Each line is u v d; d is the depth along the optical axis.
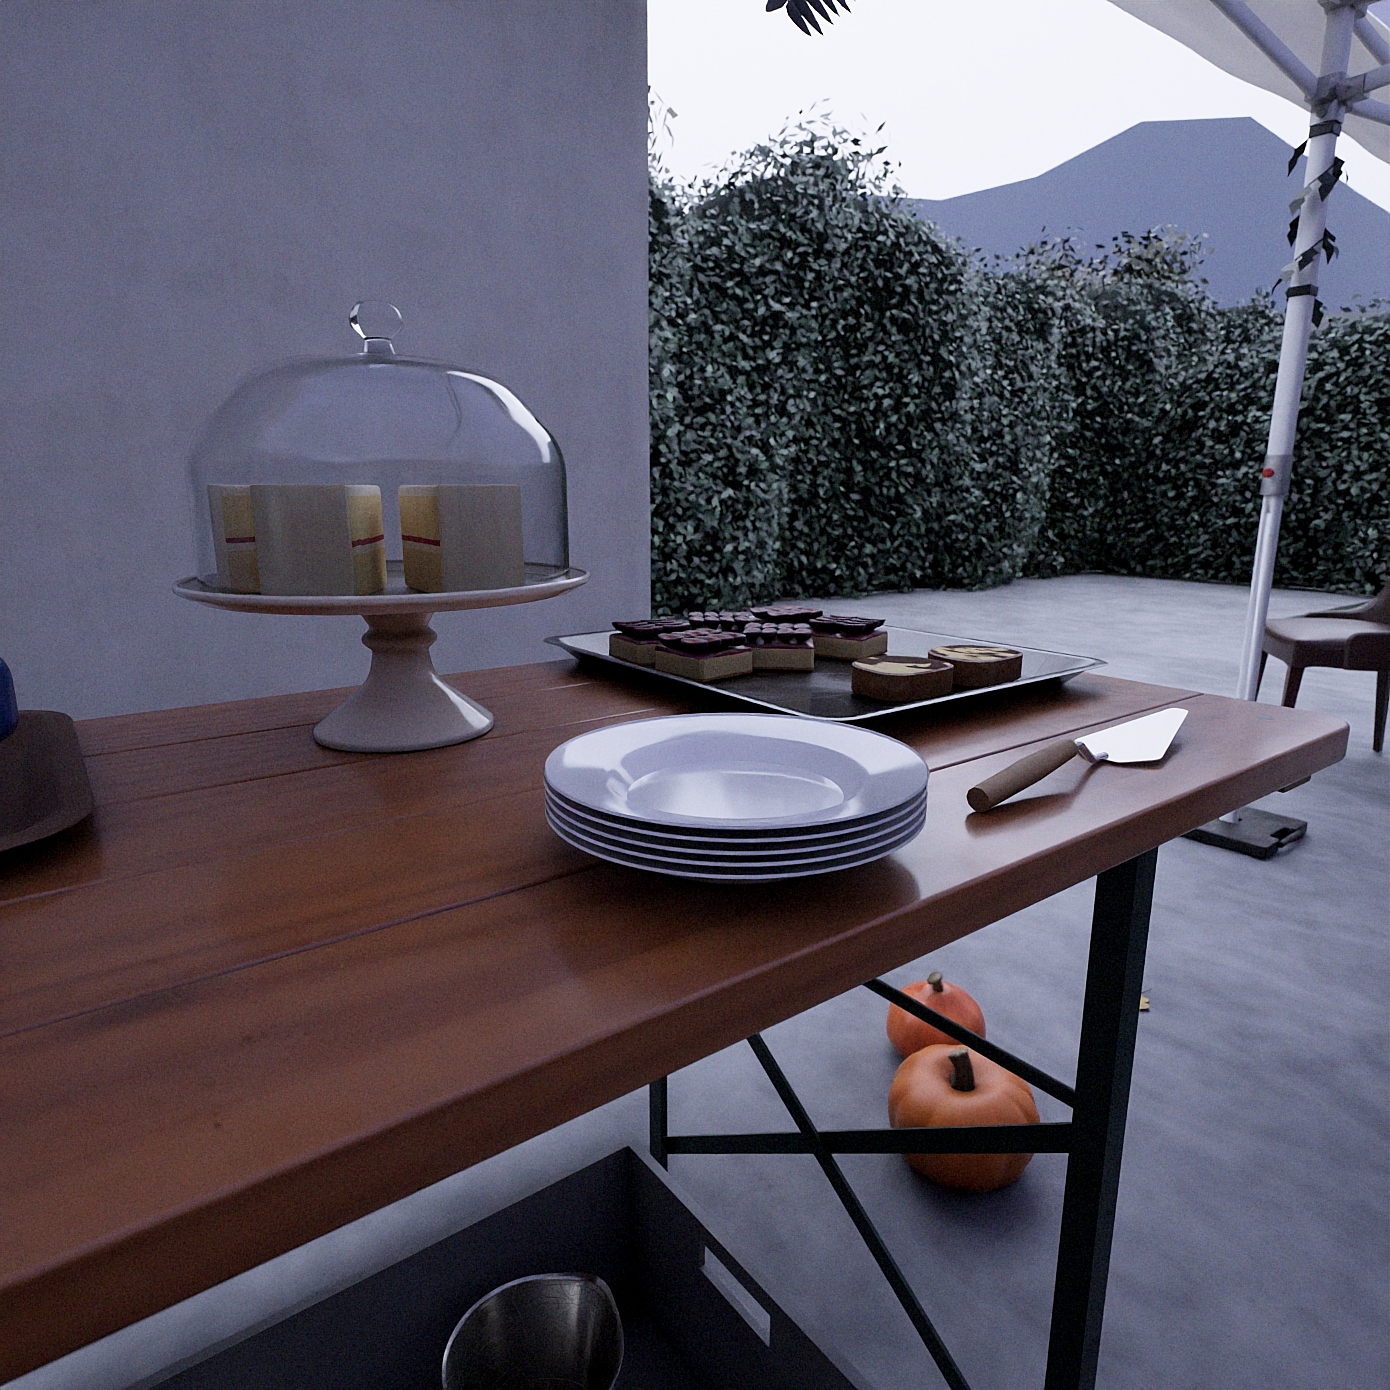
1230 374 8.959
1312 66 2.115
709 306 6.643
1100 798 0.522
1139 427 9.370
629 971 0.335
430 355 1.036
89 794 0.474
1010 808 0.506
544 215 1.087
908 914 0.386
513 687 0.811
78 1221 0.221
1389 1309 1.059
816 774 0.483
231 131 0.879
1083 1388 0.653
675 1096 1.428
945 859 0.437
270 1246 0.240
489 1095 0.274
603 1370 0.850
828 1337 1.023
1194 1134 1.345
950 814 0.497
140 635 0.910
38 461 0.836
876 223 7.313
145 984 0.326
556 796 0.413
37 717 0.635
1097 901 0.584
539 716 0.708
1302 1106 1.406
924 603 7.560
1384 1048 1.552
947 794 0.529
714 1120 1.374
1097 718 0.704
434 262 1.019
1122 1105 0.608
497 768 0.577
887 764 0.455
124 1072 0.277
